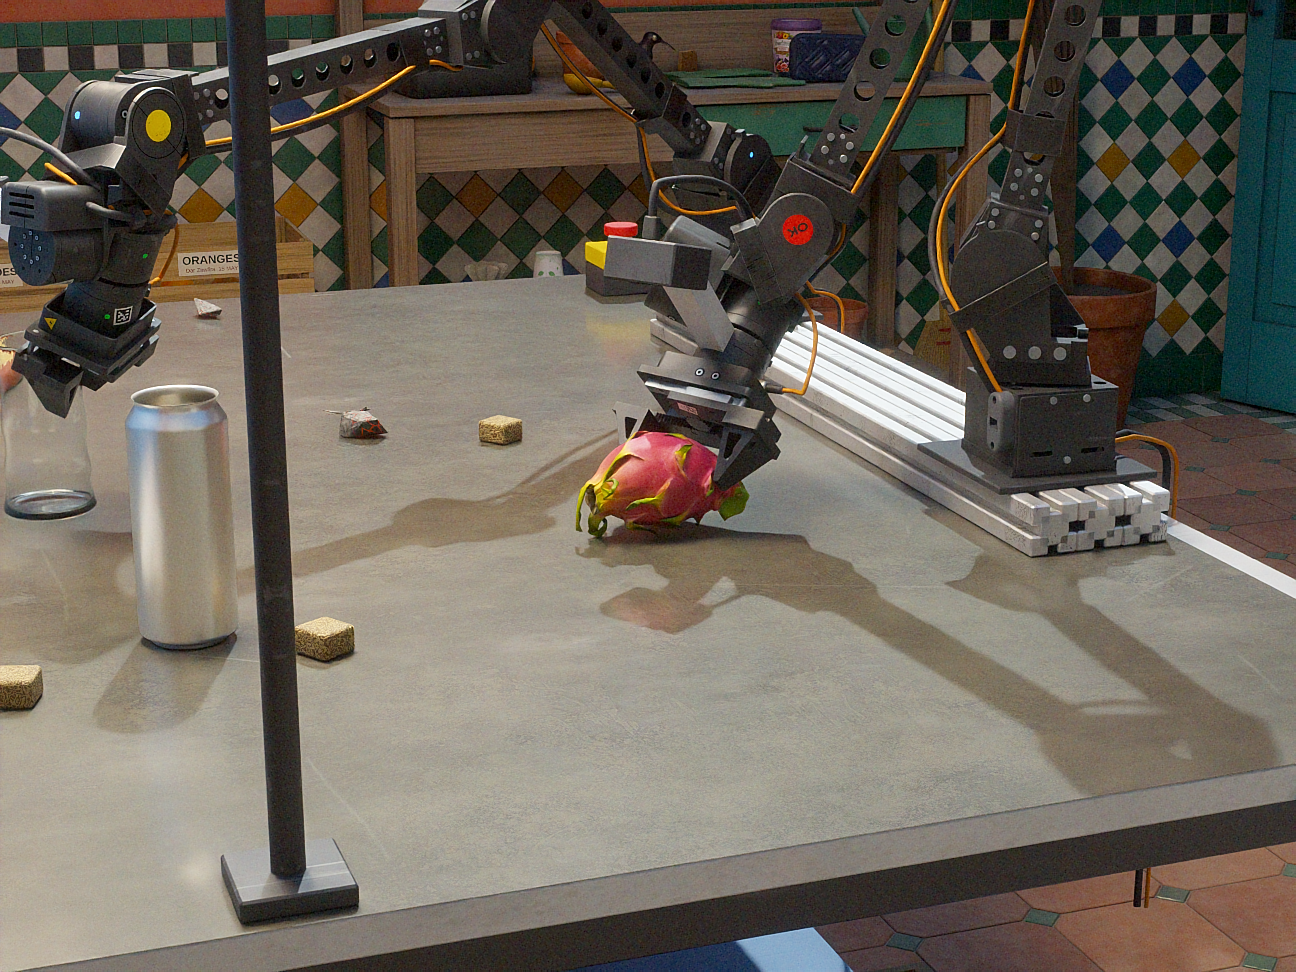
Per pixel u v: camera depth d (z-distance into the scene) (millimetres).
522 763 1282
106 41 4490
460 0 1890
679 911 1175
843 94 1680
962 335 1684
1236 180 5368
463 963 1138
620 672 1423
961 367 4808
